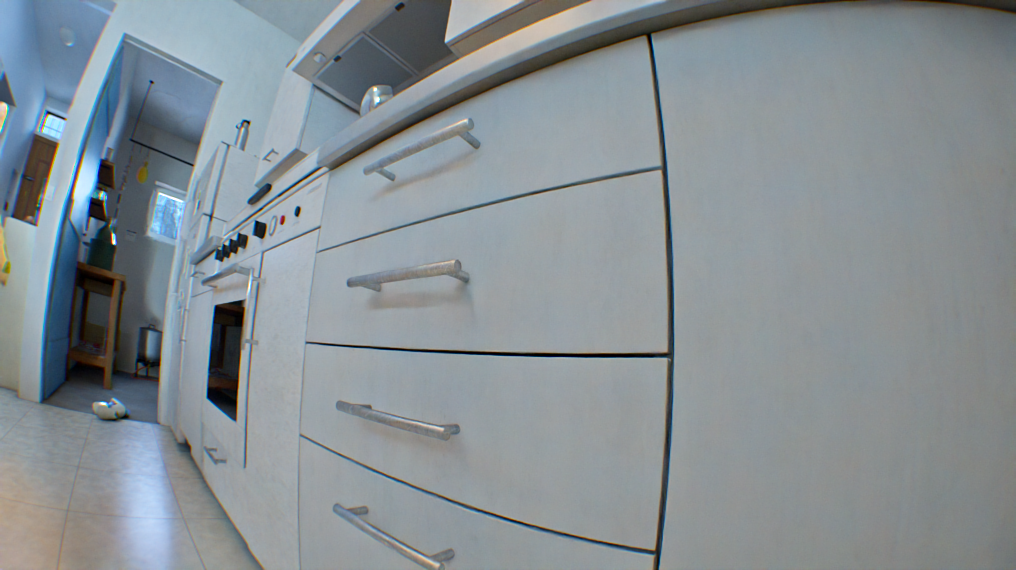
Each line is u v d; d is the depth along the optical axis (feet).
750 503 0.761
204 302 4.052
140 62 7.621
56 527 1.316
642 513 0.915
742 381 0.834
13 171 5.522
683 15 1.034
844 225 0.722
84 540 1.475
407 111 1.673
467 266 1.410
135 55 7.039
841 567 0.575
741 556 0.740
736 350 0.856
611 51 1.207
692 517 0.838
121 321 9.991
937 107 0.536
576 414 1.079
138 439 4.295
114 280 7.101
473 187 1.462
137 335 10.590
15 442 1.740
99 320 9.118
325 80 4.944
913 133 0.595
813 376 0.728
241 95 7.364
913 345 0.568
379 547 1.449
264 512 2.216
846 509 0.607
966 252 0.478
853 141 0.716
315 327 2.000
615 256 1.092
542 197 1.272
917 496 0.487
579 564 0.981
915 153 0.592
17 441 1.793
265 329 2.519
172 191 12.313
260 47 7.663
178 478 3.639
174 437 5.197
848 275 0.704
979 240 0.448
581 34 1.189
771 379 0.791
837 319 0.710
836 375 0.691
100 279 7.281
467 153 1.516
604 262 1.109
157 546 2.076
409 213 1.661
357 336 1.740
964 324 0.469
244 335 2.482
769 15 0.884
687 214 0.986
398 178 1.760
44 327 3.483
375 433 1.561
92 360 6.195
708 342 0.902
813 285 0.759
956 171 0.501
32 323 3.205
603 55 1.223
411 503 1.381
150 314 11.156
